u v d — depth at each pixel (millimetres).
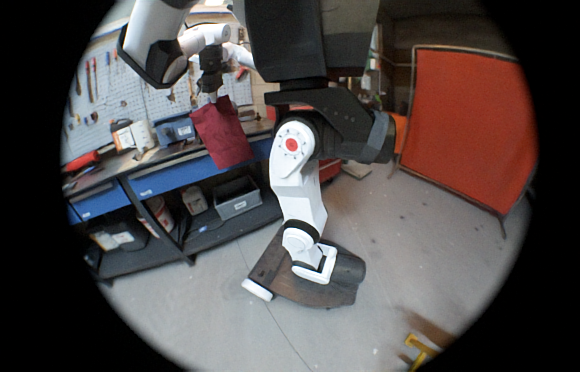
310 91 246
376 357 232
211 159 648
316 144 286
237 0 150
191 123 665
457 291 360
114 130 490
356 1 122
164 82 168
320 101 247
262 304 583
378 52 2139
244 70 1104
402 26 2062
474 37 904
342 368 218
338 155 302
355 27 144
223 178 1369
